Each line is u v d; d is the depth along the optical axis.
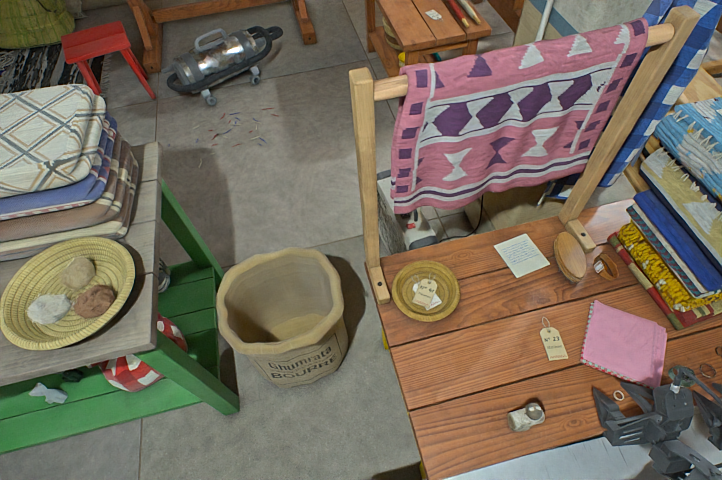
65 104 0.879
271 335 1.587
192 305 1.457
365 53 2.602
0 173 0.773
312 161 2.101
